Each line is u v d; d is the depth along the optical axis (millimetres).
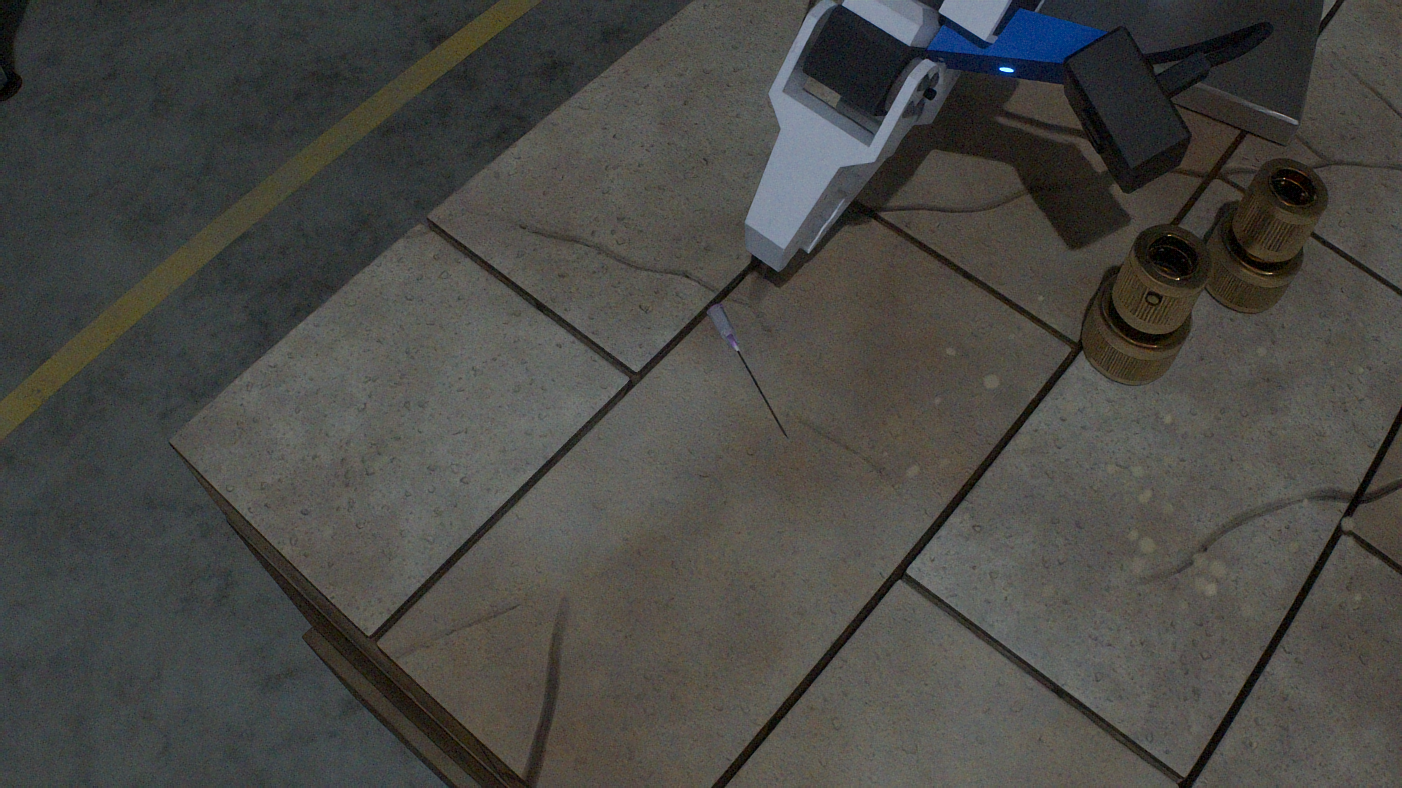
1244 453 423
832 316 451
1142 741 371
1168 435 426
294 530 406
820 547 405
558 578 399
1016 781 365
